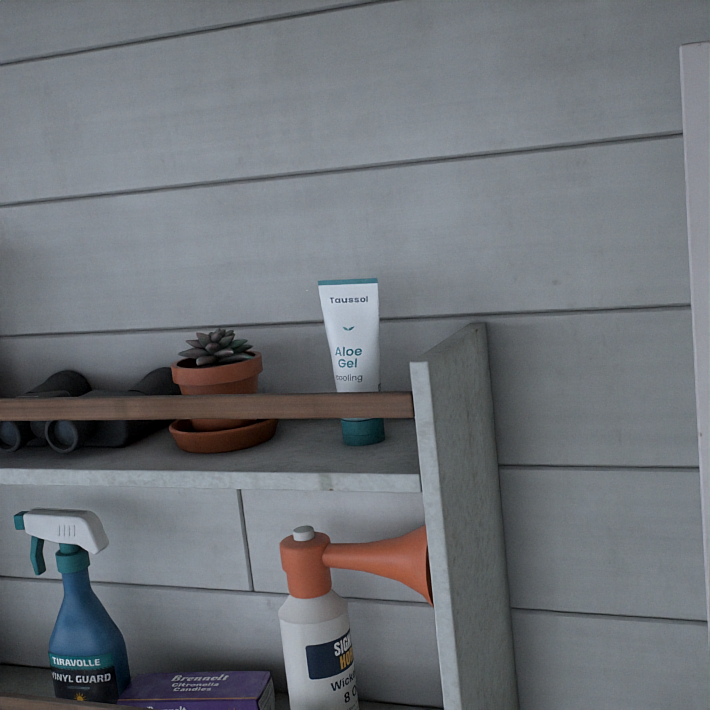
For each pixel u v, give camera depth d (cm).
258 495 108.8
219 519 111.2
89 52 105.3
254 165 101.1
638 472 93.5
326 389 103.3
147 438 103.4
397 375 100.2
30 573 122.6
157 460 94.8
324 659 98.1
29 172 110.9
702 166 53.5
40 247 112.4
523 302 94.2
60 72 107.0
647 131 87.3
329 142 97.8
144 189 106.4
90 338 112.5
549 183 91.1
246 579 111.5
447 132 93.5
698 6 83.9
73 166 108.7
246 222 102.7
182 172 104.2
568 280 92.3
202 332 107.2
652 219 88.6
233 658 114.3
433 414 80.9
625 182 88.8
